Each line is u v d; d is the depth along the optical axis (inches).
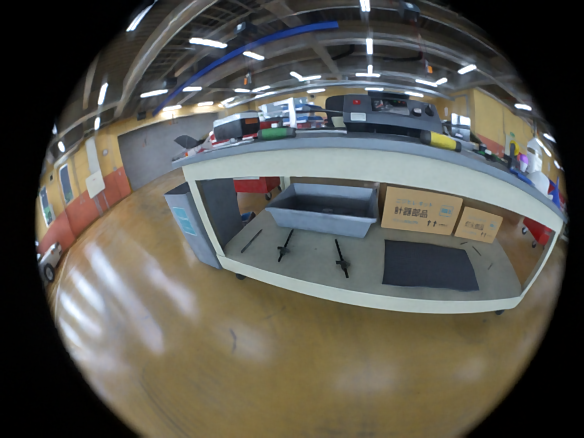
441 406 7.00
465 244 24.93
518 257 22.07
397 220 31.66
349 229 31.02
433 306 18.16
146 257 45.11
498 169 6.27
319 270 26.00
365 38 94.40
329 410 13.23
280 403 14.68
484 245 22.92
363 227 29.42
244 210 67.83
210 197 33.44
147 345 18.78
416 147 9.38
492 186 7.94
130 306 26.23
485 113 110.86
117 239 59.78
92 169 96.90
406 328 22.63
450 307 17.00
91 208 113.10
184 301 30.96
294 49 132.58
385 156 11.72
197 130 348.93
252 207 69.41
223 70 169.15
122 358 12.28
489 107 96.91
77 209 80.19
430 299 17.90
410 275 22.13
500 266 16.68
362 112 14.92
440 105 253.00
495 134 117.94
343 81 274.51
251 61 151.40
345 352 21.55
